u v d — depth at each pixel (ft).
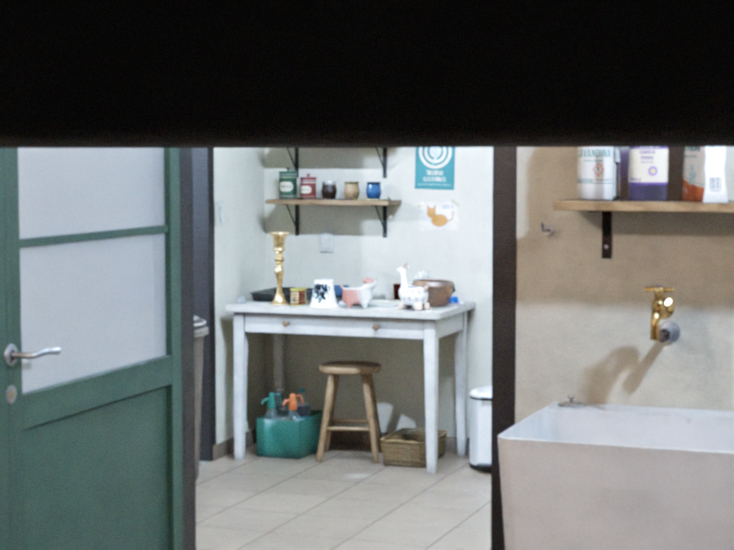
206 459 25.190
